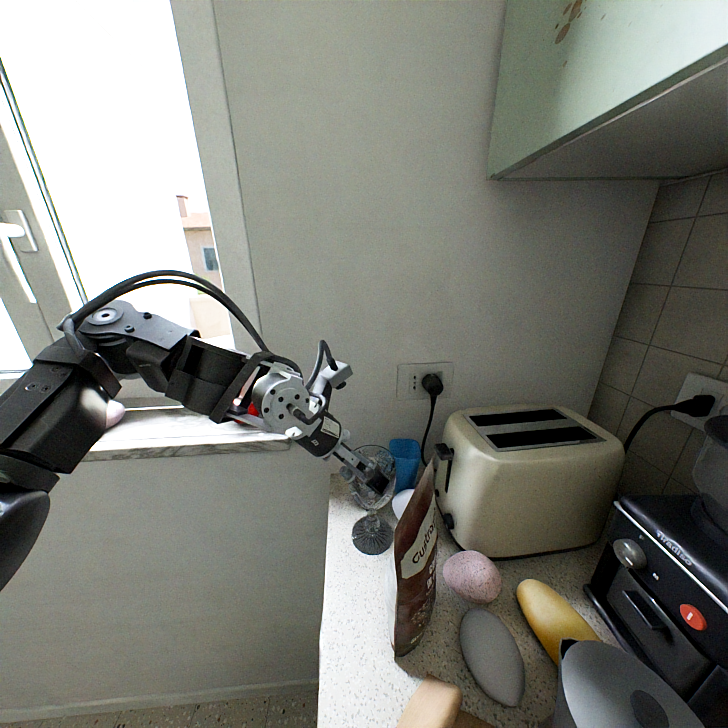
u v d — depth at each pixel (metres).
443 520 0.466
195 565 0.698
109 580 0.698
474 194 0.444
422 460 0.583
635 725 0.188
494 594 0.359
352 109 0.396
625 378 0.523
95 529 0.637
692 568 0.255
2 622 0.727
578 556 0.437
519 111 0.334
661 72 0.187
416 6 0.362
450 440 0.458
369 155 0.416
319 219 0.442
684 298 0.428
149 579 0.705
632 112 0.227
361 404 0.565
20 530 0.209
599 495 0.402
